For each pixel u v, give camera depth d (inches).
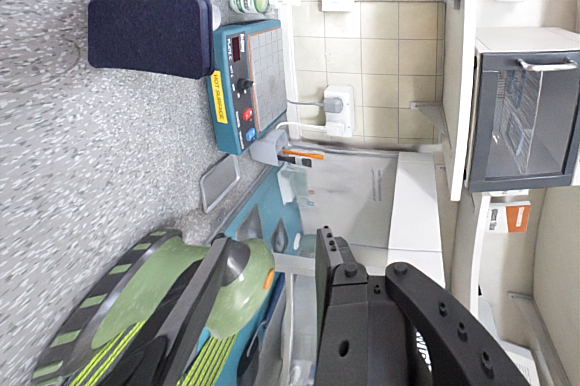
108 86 9.96
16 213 8.58
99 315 10.03
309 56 28.34
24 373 9.78
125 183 10.67
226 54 15.81
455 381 2.20
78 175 9.40
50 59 8.56
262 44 19.82
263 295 10.40
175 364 2.71
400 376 2.65
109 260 10.66
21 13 8.09
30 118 8.38
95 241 10.16
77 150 9.28
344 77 28.22
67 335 9.88
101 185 9.98
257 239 11.25
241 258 9.73
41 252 9.17
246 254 10.00
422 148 28.67
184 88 14.29
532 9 26.28
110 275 10.54
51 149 8.80
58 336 9.92
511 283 29.76
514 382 2.15
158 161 12.00
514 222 25.06
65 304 9.99
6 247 8.64
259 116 18.70
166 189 12.38
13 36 8.01
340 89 27.19
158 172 11.98
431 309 2.56
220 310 9.32
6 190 8.35
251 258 10.15
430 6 26.79
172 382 2.84
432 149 28.59
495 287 30.03
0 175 8.21
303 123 29.23
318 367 2.00
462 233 25.38
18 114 8.21
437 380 2.31
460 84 17.06
